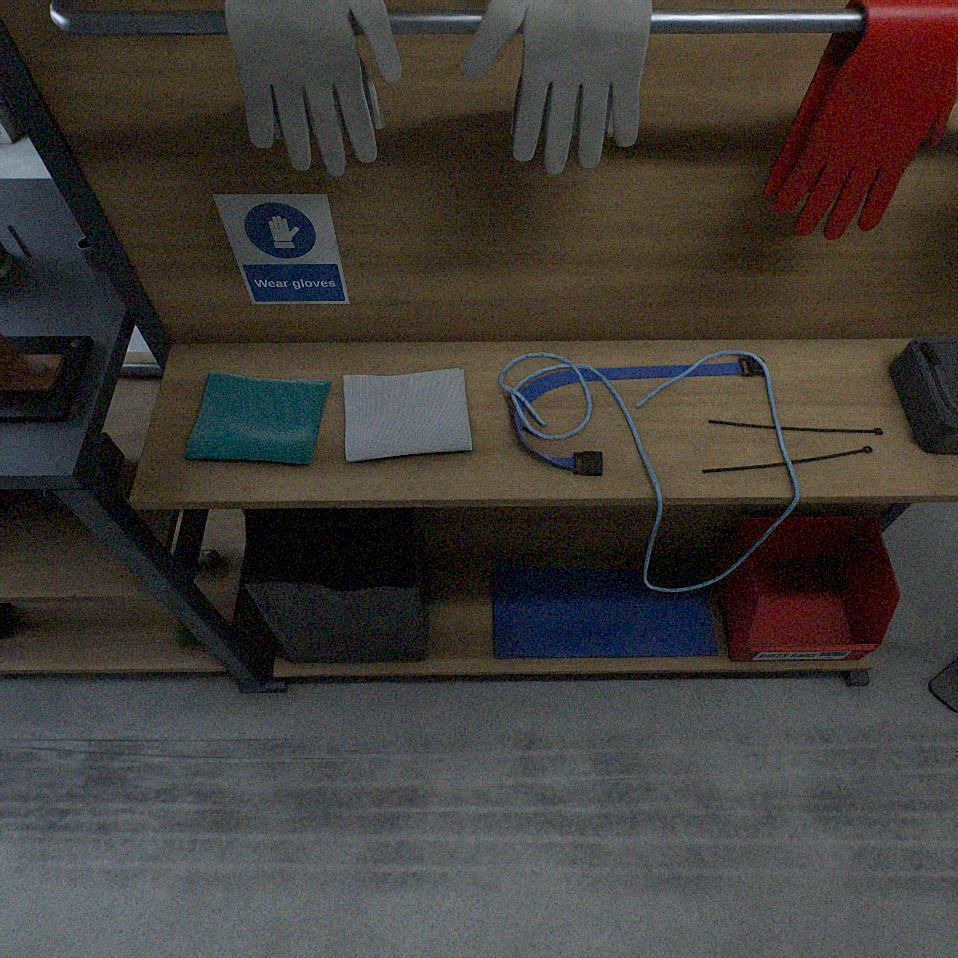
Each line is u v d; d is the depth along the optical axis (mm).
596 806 1416
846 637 1454
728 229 823
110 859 1367
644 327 956
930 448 873
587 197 784
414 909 1327
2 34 630
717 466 873
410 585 1512
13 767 1450
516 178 764
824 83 614
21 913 1322
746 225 818
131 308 908
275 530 1335
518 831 1393
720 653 1441
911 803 1420
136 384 1315
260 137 622
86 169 749
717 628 1467
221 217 800
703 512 1386
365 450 864
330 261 855
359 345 969
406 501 850
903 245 845
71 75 667
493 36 550
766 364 954
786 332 967
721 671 1434
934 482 862
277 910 1325
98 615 1467
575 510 1374
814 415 912
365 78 613
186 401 921
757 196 786
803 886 1347
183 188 769
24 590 1110
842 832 1394
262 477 863
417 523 1276
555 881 1350
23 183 1046
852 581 1450
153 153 734
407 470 869
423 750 1469
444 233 823
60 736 1481
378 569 1525
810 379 942
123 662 1418
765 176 765
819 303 923
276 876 1353
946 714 1508
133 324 961
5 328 903
